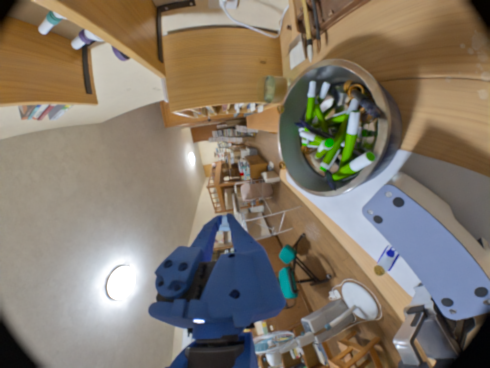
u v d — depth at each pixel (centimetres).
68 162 36.3
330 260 79.1
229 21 18.6
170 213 210.6
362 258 10.8
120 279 53.5
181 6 10.2
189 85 27.8
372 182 10.7
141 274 85.9
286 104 19.5
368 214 6.9
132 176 121.9
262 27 21.5
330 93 13.8
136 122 131.5
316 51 13.6
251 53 26.0
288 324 76.0
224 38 22.2
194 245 6.6
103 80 22.9
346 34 6.9
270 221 286.7
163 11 9.8
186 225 274.1
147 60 12.5
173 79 25.6
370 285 33.0
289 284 78.3
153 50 13.2
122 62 20.6
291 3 9.3
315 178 19.7
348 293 45.8
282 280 91.9
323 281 73.3
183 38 19.6
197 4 11.0
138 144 138.7
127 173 112.7
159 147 203.2
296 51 15.8
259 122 69.0
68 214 31.1
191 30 19.7
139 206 126.3
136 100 60.9
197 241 7.1
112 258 59.4
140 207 127.9
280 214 213.3
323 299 74.4
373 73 6.8
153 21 9.5
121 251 73.8
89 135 56.7
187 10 12.1
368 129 9.5
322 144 11.4
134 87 42.4
